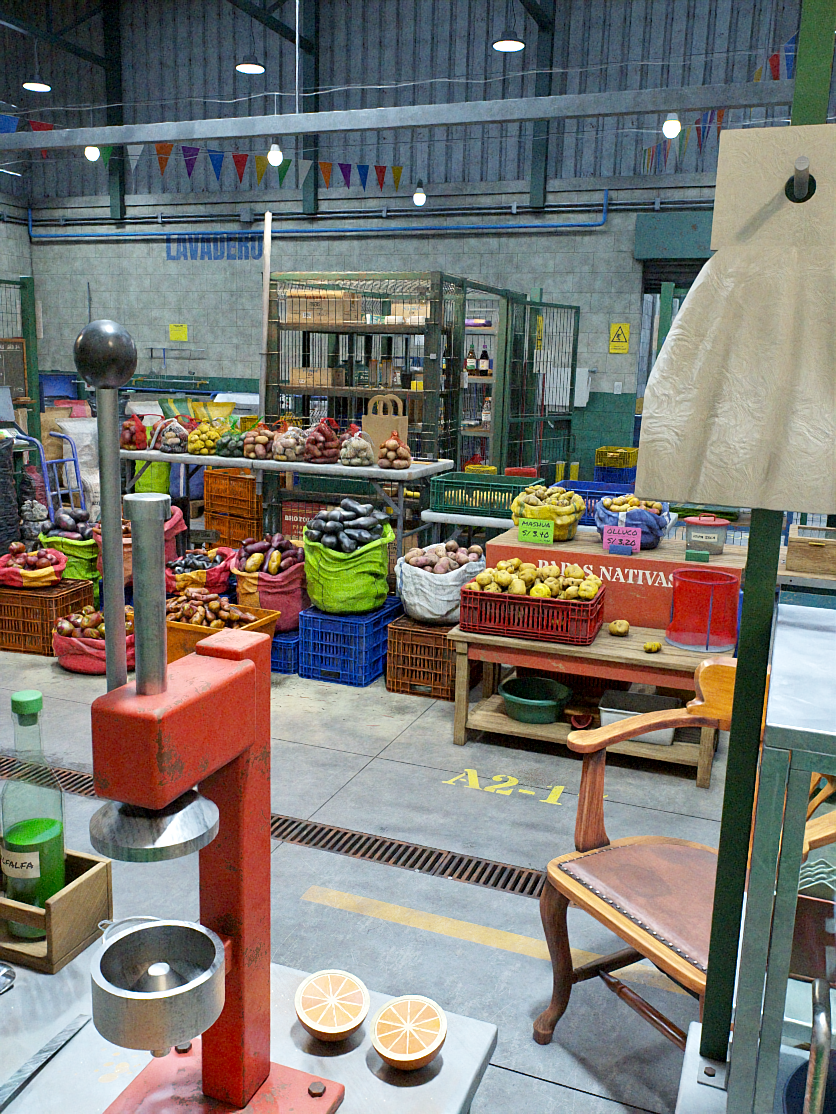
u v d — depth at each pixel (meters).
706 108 3.880
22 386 8.073
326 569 4.445
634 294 9.897
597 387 10.194
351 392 6.165
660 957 1.810
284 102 11.040
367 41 10.574
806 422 0.739
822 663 0.671
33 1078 0.901
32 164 12.369
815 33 0.732
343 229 10.812
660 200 9.615
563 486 4.970
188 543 6.205
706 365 0.759
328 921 2.658
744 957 0.585
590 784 2.145
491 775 3.616
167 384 12.100
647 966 2.501
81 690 4.393
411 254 10.672
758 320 0.745
